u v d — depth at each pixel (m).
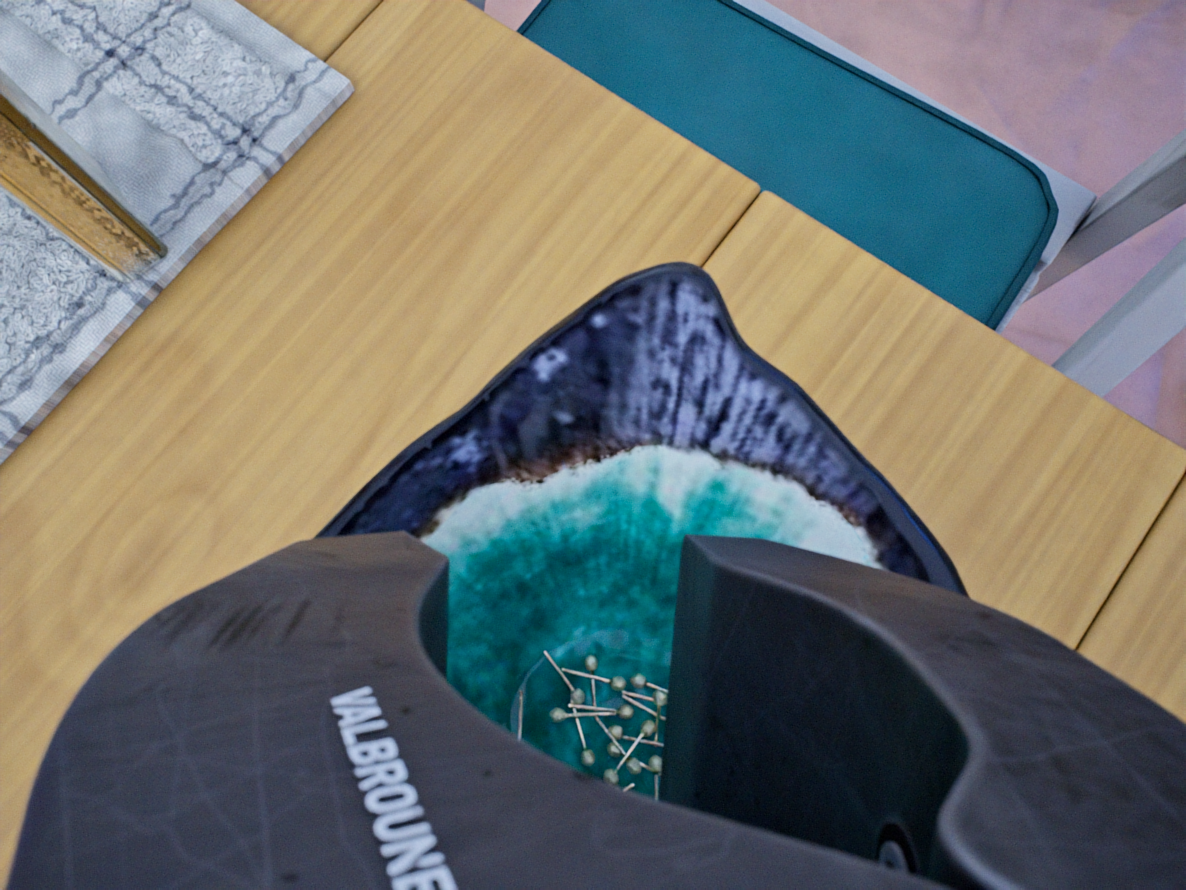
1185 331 0.936
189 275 0.226
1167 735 0.060
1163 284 0.352
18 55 0.241
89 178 0.190
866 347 0.213
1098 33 1.036
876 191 0.462
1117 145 0.997
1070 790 0.053
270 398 0.216
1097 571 0.197
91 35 0.242
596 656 0.184
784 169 0.469
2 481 0.214
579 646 0.184
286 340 0.220
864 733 0.077
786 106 0.479
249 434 0.214
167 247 0.223
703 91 0.484
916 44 1.043
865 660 0.077
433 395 0.214
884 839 0.072
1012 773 0.054
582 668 0.184
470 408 0.150
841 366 0.212
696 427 0.151
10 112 0.166
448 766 0.051
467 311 0.220
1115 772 0.055
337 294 0.223
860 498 0.148
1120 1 1.046
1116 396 0.921
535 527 0.167
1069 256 0.529
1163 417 0.913
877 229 0.457
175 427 0.215
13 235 0.226
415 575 0.087
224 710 0.056
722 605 0.099
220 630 0.069
